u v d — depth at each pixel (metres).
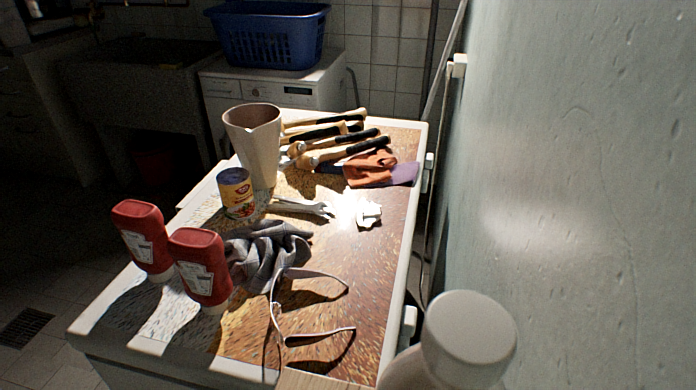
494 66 0.646
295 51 1.690
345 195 0.945
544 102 0.326
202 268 0.580
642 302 0.151
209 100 1.843
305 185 0.981
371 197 0.938
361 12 1.987
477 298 0.144
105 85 1.974
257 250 0.737
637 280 0.156
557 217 0.259
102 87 1.987
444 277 1.029
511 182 0.409
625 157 0.180
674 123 0.146
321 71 1.755
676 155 0.142
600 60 0.222
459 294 0.146
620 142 0.187
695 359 0.118
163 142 2.451
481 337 0.130
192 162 2.728
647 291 0.149
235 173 0.845
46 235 2.077
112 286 0.705
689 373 0.120
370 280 0.718
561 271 0.239
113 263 1.905
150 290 0.697
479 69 0.872
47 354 1.489
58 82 2.185
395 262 0.757
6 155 2.478
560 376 0.217
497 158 0.508
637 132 0.172
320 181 0.997
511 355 0.126
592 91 0.228
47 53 2.096
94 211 2.256
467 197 0.773
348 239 0.812
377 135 1.169
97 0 2.300
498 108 0.552
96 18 2.347
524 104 0.397
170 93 1.906
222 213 0.886
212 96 1.837
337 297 0.685
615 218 0.182
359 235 0.823
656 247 0.147
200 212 0.889
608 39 0.215
